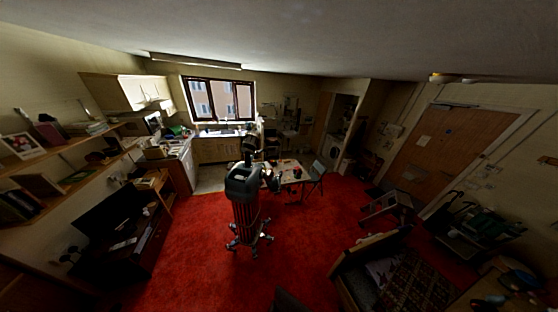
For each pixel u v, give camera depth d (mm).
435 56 846
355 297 1166
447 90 2149
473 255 1919
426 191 2532
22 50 1052
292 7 454
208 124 3535
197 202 2547
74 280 1197
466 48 670
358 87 2868
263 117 3768
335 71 2039
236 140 3442
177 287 1510
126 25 801
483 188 1934
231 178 1160
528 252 1676
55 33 1200
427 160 2470
